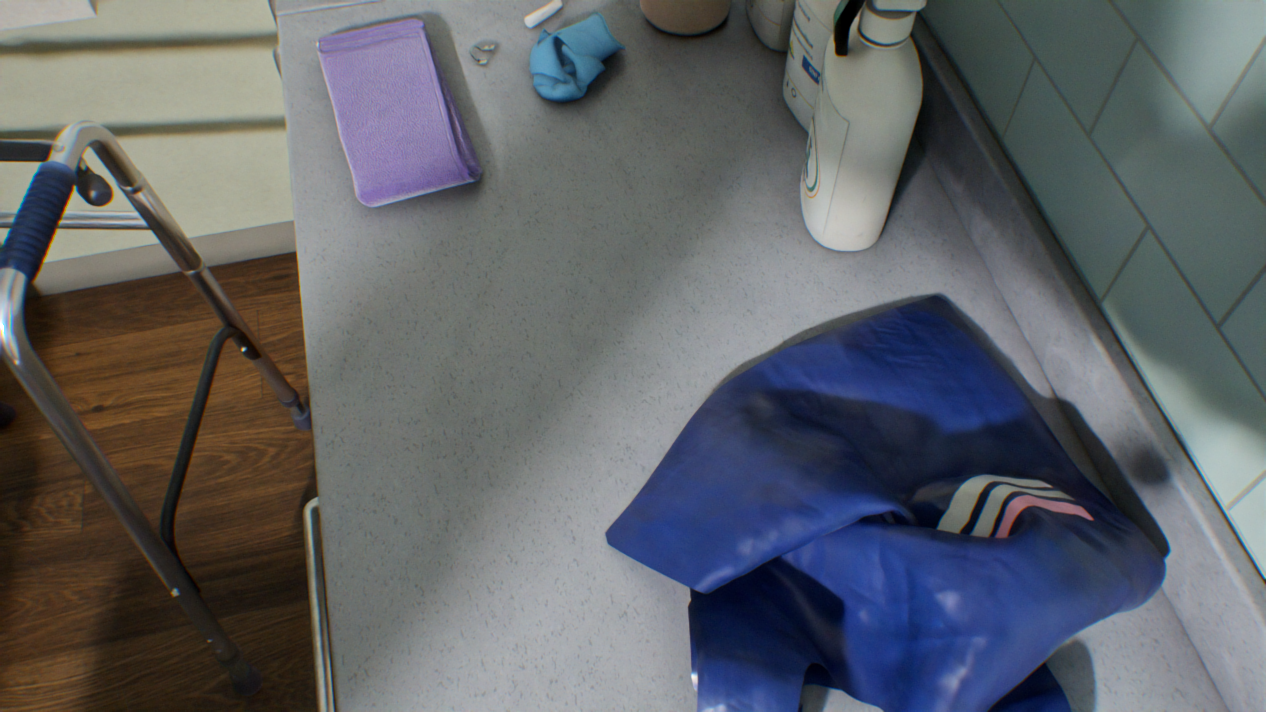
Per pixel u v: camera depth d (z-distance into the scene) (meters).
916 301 0.750
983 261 0.776
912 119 0.678
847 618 0.608
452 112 0.838
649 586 0.635
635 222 0.795
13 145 1.033
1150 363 0.628
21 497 1.660
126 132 1.637
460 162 0.803
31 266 0.925
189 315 1.858
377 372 0.719
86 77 1.541
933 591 0.560
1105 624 0.624
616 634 0.619
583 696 0.599
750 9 0.910
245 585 1.582
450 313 0.747
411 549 0.648
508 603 0.629
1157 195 0.591
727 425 0.661
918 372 0.699
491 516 0.660
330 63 0.862
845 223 0.751
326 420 0.698
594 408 0.704
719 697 0.538
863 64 0.669
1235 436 0.567
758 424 0.659
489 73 0.885
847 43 0.672
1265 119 0.502
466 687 0.601
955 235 0.790
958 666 0.542
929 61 0.796
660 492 0.650
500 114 0.858
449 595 0.632
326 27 0.916
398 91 0.848
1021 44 0.696
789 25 0.876
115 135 1.637
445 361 0.725
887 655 0.586
